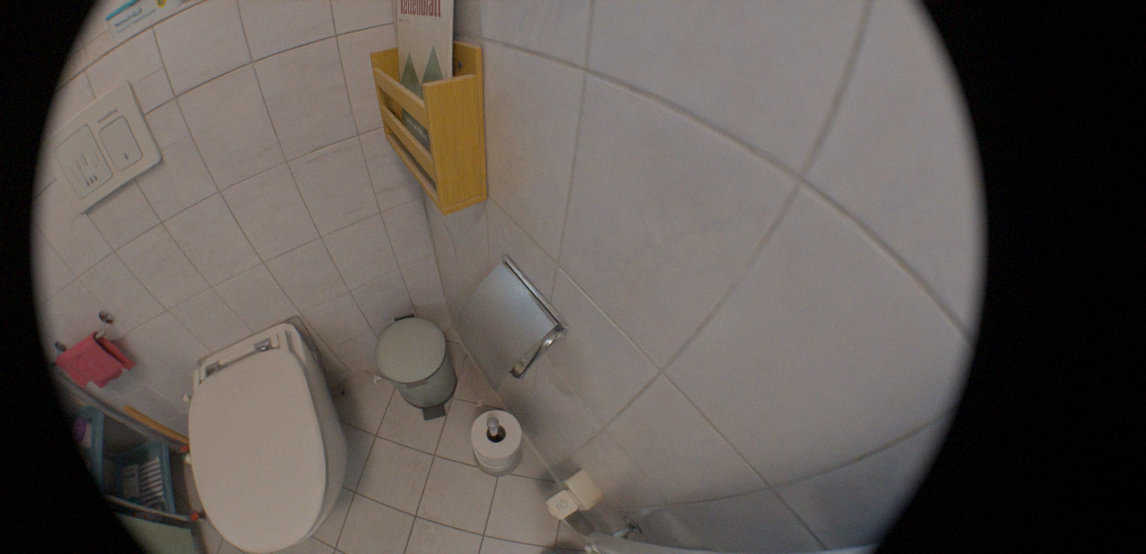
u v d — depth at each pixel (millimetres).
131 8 193
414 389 820
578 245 295
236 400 503
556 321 376
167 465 529
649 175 194
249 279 597
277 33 374
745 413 178
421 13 327
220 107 382
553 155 274
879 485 76
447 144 345
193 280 501
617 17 159
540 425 690
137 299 414
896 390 76
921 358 64
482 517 715
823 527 111
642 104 175
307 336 801
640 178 202
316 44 426
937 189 51
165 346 510
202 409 469
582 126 229
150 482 458
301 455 453
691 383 223
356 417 914
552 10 198
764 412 162
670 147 172
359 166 620
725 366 187
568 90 224
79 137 201
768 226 134
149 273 418
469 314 447
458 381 1033
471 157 375
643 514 389
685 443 250
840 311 106
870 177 79
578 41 194
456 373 1053
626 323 274
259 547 304
